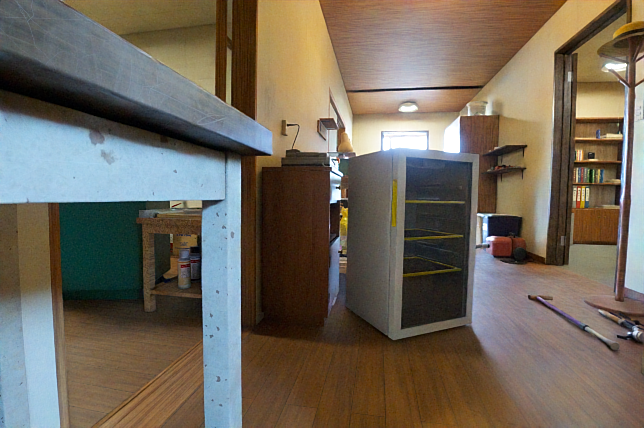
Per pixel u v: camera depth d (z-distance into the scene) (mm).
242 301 1493
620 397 955
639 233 1905
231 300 345
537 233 3194
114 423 827
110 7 2918
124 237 1783
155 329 1433
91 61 134
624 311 1668
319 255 1483
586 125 4574
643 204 1880
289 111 1988
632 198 1968
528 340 1371
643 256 1869
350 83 4940
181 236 3135
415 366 1157
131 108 172
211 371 346
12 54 104
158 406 905
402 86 5025
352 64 4219
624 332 1442
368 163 1518
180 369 1107
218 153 313
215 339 343
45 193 147
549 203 2957
